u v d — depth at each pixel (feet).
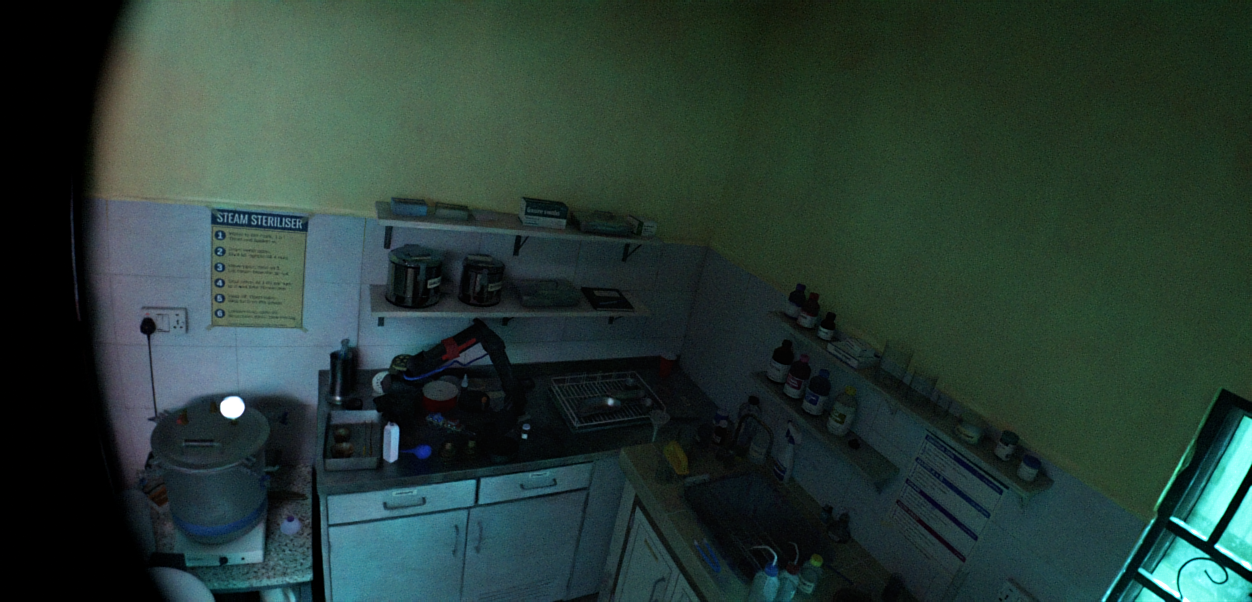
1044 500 4.579
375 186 6.124
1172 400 3.870
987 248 5.214
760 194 7.985
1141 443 4.025
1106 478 4.212
